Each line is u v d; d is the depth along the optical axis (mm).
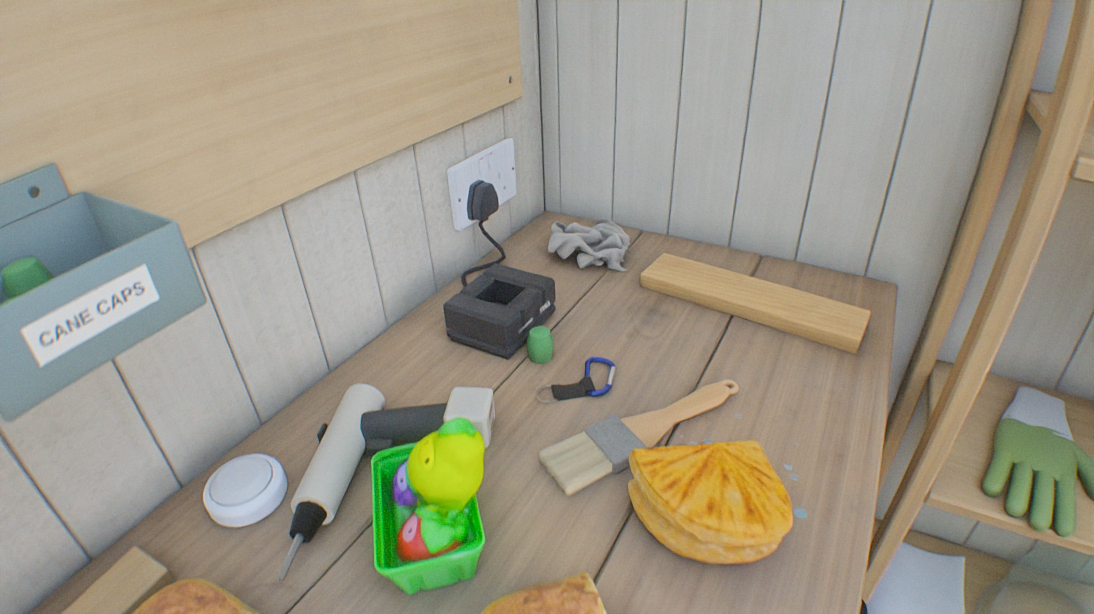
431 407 529
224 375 523
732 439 533
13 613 380
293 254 560
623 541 448
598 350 652
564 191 954
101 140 371
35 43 317
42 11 314
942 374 743
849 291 738
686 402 556
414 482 401
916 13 599
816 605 394
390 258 684
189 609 350
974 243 644
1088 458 579
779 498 414
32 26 312
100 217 369
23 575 386
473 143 771
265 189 502
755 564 425
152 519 470
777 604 397
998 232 661
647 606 402
